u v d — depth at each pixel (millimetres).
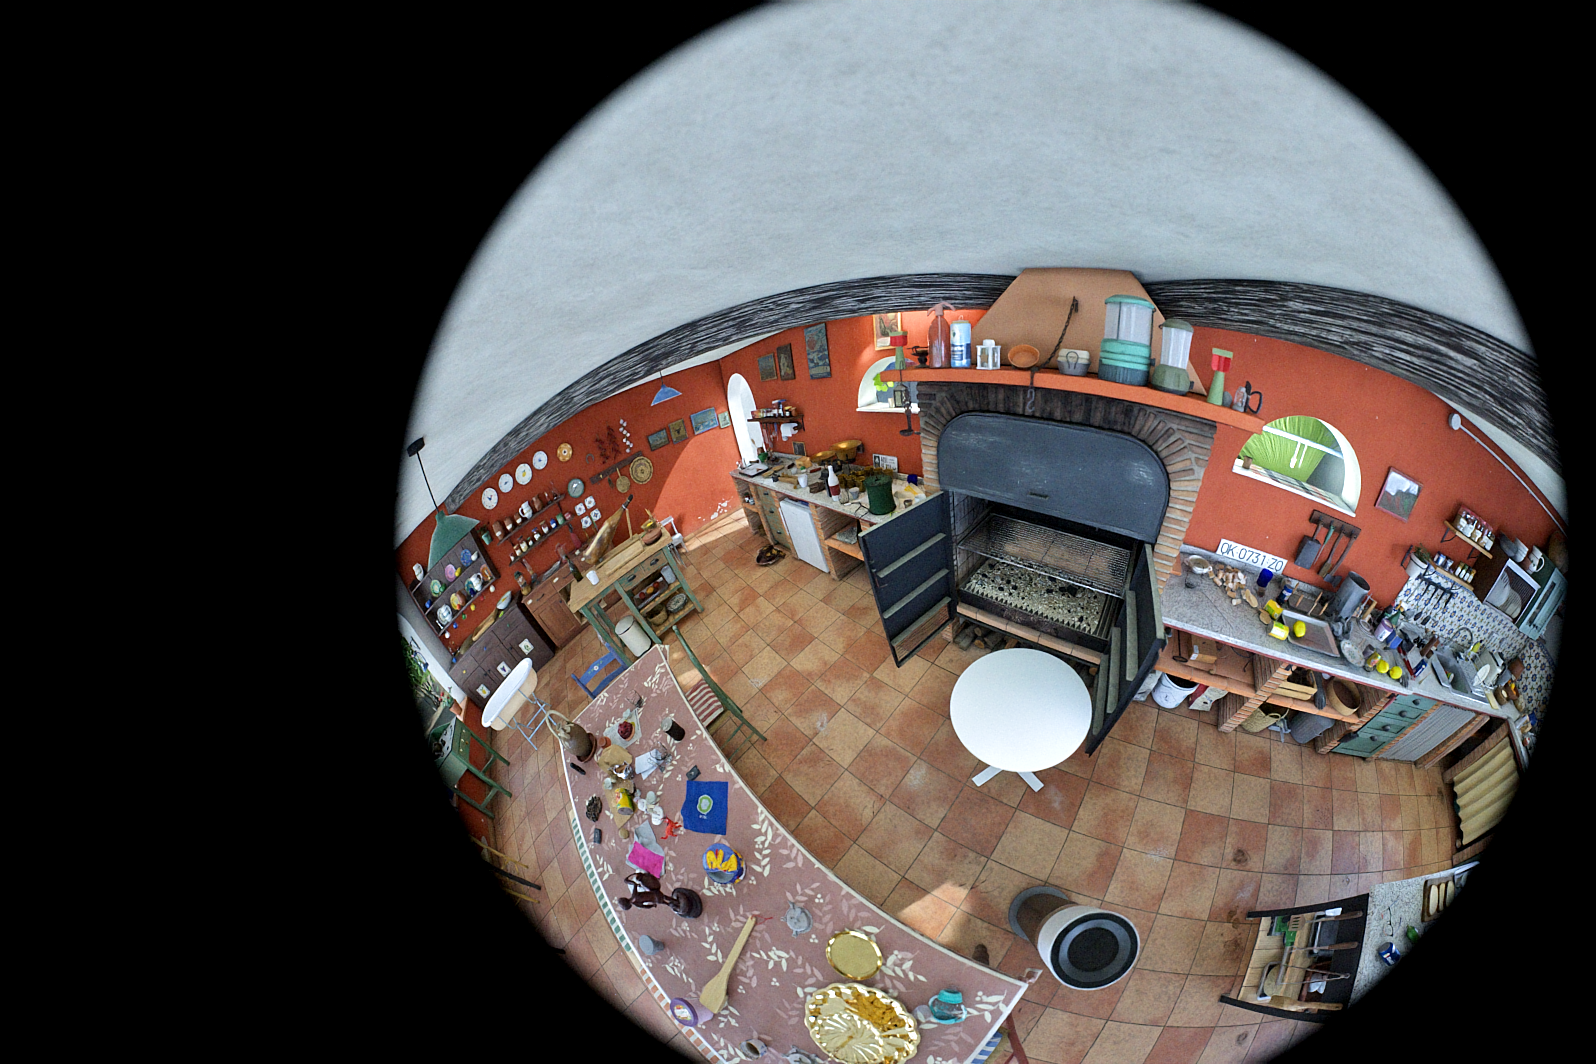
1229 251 505
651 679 1124
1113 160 277
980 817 1388
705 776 821
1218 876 882
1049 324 1219
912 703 1994
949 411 1418
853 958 411
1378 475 900
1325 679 1306
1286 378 1035
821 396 2652
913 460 2532
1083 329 1163
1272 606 1293
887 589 1578
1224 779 1363
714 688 1274
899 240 754
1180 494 1103
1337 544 1186
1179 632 1820
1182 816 1245
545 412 733
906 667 2235
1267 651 1161
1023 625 2002
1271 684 1290
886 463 2682
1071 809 1398
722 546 3523
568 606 1814
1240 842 1001
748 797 803
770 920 449
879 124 194
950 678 2167
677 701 1063
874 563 1418
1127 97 116
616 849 382
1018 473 1396
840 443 2637
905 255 926
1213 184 249
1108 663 1594
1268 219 273
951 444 1482
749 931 382
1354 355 433
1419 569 764
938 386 1365
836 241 664
